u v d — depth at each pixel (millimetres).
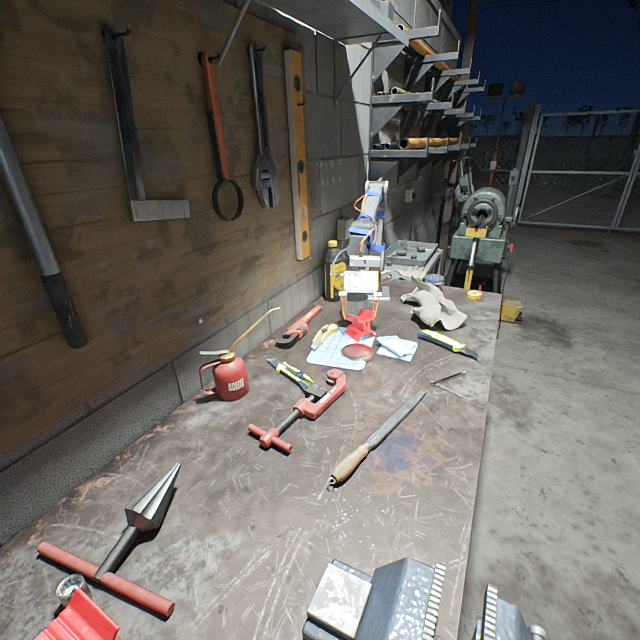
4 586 532
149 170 686
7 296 521
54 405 608
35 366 571
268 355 1096
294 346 1142
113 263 655
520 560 1386
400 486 674
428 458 732
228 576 540
